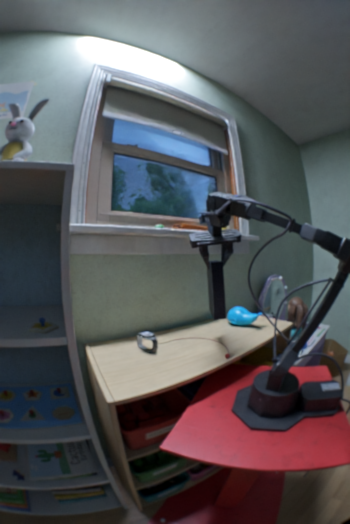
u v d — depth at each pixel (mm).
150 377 434
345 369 1119
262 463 184
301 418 267
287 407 298
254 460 198
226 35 635
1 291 480
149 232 706
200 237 547
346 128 1168
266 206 343
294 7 270
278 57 707
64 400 439
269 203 1254
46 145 577
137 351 584
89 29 560
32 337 307
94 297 666
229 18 499
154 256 791
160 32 652
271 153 1349
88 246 648
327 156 1474
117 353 562
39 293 548
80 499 285
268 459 190
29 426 286
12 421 277
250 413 339
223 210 474
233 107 1141
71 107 614
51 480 249
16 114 366
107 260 696
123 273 725
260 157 1245
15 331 316
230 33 613
